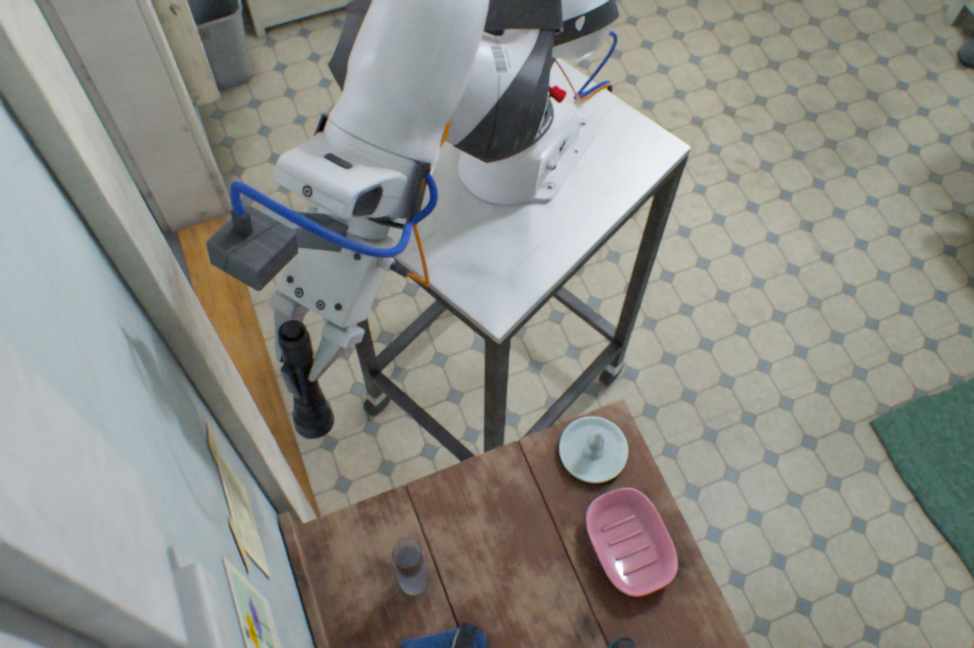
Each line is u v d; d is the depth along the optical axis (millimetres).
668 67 2603
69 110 519
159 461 534
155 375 615
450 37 636
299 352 718
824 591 1914
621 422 1174
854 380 2146
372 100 648
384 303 2223
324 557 1086
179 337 697
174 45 1999
